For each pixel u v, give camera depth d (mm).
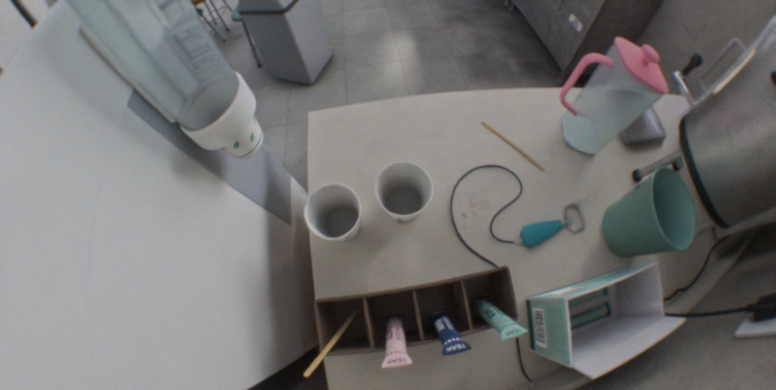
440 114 473
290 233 579
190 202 256
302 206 696
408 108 479
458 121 466
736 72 138
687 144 261
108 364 89
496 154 439
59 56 69
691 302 250
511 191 414
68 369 51
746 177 142
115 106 142
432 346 332
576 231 376
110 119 138
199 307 232
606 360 192
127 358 111
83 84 101
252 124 294
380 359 327
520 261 371
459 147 446
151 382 124
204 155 293
